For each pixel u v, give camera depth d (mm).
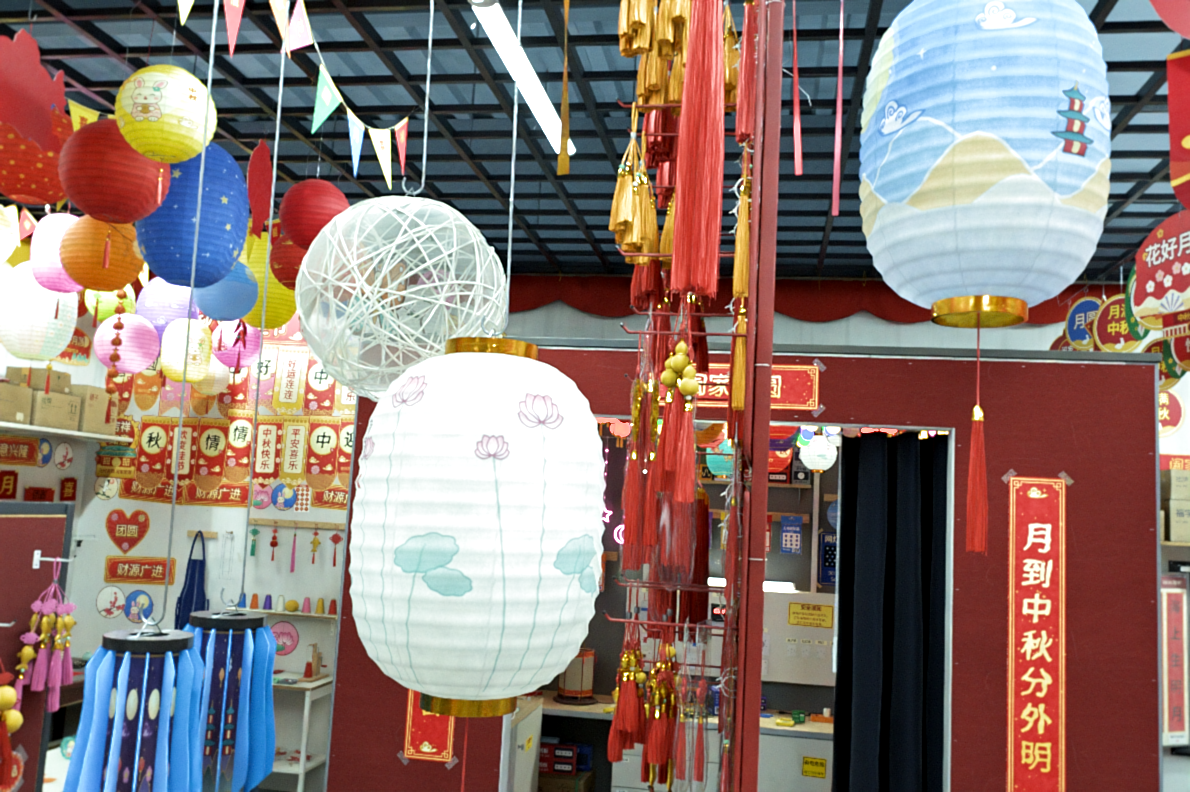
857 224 5987
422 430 916
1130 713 3247
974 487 1034
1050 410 3401
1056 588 3327
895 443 3735
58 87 2768
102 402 6262
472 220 6383
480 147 6435
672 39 1508
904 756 3443
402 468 917
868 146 1074
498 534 894
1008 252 970
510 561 896
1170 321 3902
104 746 979
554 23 3032
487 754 3562
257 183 3767
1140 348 5646
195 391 6543
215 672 1133
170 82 2589
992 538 3380
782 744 5210
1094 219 987
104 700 979
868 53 3116
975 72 974
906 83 1018
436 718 3605
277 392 6448
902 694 3477
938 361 3480
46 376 5795
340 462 6320
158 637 1008
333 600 6122
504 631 897
